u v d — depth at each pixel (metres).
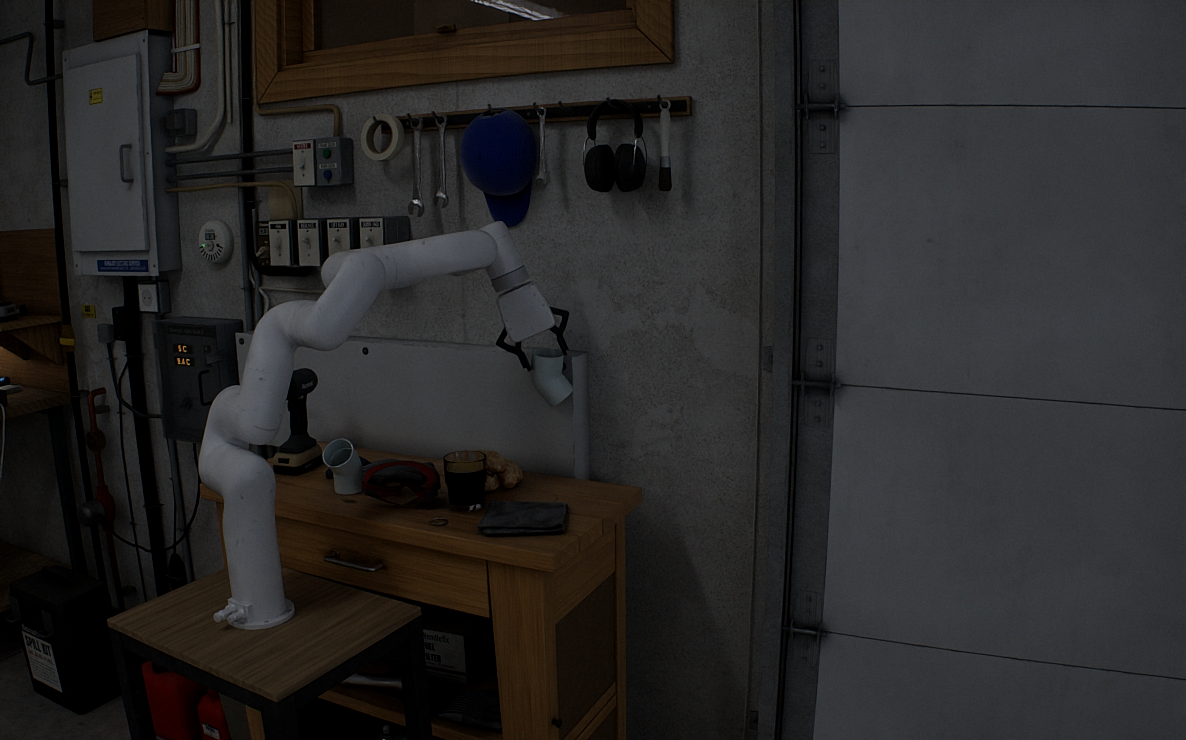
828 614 1.814
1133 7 1.373
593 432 2.041
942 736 1.745
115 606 3.035
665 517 1.999
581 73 1.903
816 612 1.822
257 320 2.416
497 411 2.041
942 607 1.705
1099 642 1.577
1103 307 1.485
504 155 1.902
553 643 1.641
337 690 1.897
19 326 2.698
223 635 1.498
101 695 2.542
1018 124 1.497
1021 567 1.624
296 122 2.268
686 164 1.839
